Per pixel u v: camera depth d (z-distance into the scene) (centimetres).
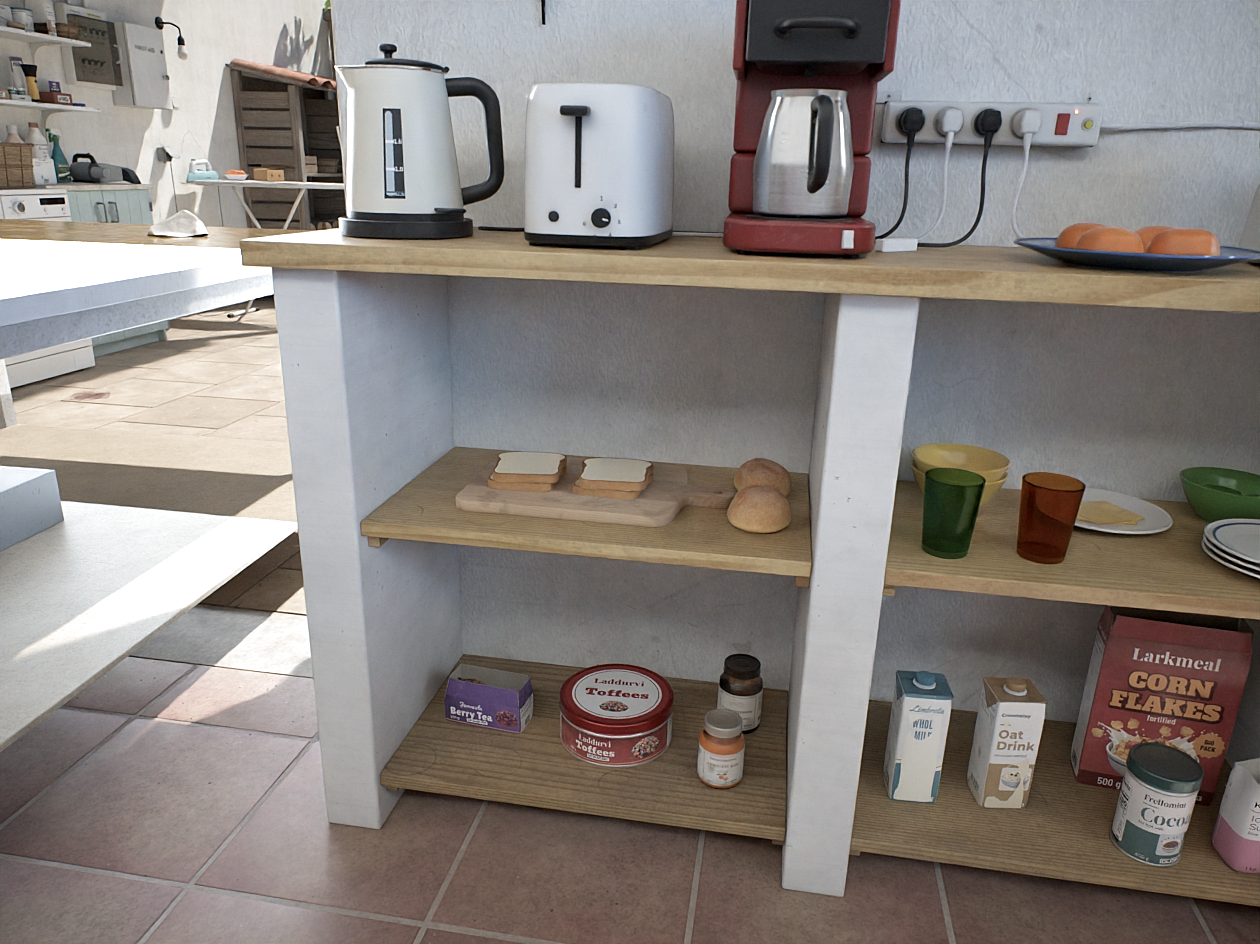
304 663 188.3
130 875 131.6
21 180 408.2
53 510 194.7
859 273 100.1
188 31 582.0
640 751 142.1
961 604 154.4
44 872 131.5
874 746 149.1
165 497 213.1
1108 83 126.5
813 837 128.1
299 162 638.7
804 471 151.7
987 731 132.7
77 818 142.5
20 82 449.9
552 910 127.2
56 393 397.5
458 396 158.0
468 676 156.6
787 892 131.5
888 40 101.5
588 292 148.3
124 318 134.5
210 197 617.1
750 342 146.4
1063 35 125.6
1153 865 124.4
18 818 142.2
